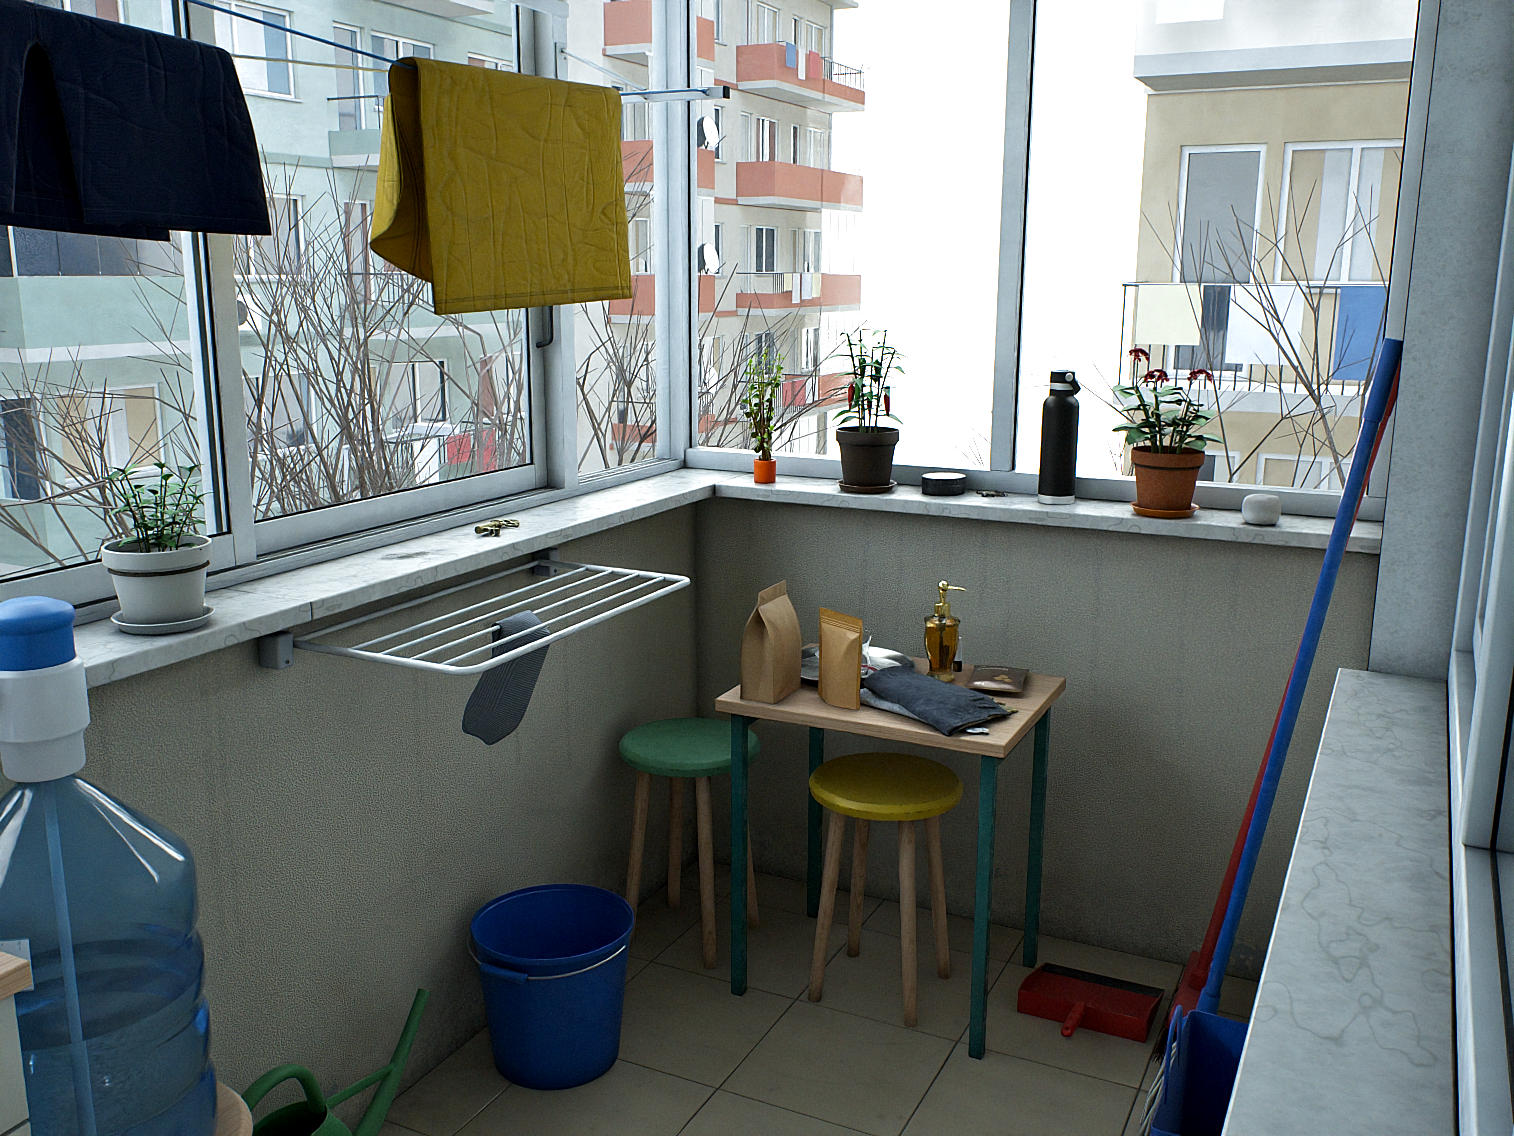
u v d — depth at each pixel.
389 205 1.733
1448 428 1.693
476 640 2.428
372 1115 2.106
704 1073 2.431
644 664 2.981
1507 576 1.060
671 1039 2.537
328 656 2.095
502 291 1.939
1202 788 2.726
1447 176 1.641
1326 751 1.488
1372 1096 0.867
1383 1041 0.928
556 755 2.701
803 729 3.109
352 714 2.157
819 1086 2.394
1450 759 1.437
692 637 3.171
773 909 3.052
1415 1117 0.845
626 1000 2.671
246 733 1.960
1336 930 1.084
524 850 2.633
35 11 1.420
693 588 3.151
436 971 2.421
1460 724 1.413
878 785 2.580
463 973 2.494
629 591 2.310
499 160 1.904
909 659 2.743
